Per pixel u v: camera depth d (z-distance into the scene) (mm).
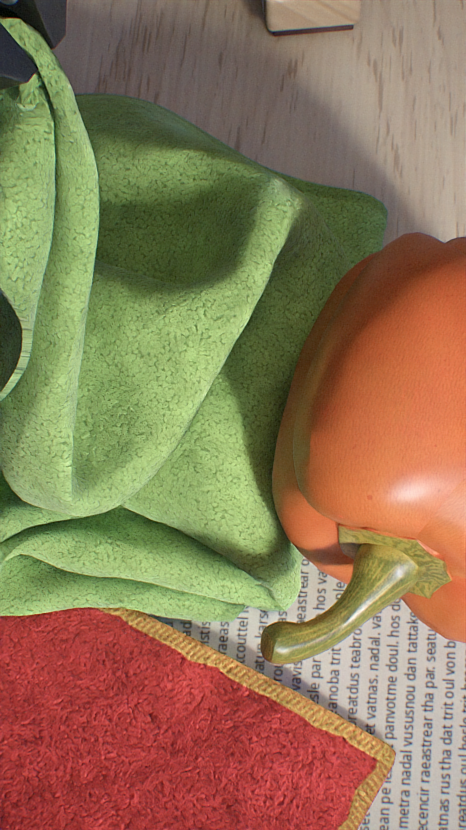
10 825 432
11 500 456
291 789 435
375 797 436
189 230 462
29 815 433
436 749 444
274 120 529
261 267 435
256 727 441
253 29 545
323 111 530
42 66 361
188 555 452
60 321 395
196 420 446
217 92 535
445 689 451
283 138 526
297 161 523
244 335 451
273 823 431
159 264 465
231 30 545
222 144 519
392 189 517
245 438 445
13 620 456
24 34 360
